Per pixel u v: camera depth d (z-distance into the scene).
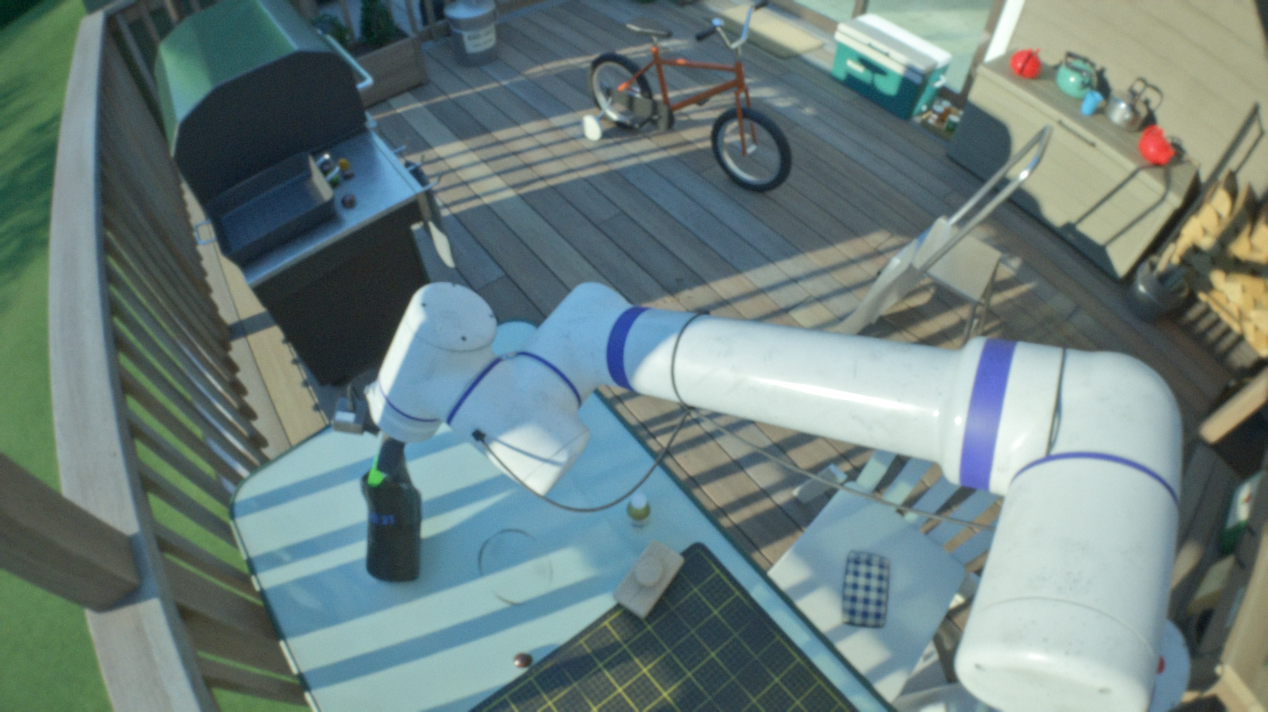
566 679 0.877
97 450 0.733
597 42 3.459
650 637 0.919
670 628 0.927
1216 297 2.052
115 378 0.832
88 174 1.156
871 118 3.036
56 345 0.848
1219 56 1.767
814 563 1.280
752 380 0.558
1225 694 0.692
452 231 2.469
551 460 0.643
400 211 1.288
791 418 0.547
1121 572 0.279
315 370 1.852
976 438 0.419
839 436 0.528
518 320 1.290
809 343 0.539
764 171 2.721
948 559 1.274
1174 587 1.299
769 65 3.329
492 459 0.663
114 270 1.115
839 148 2.854
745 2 3.888
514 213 2.532
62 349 0.843
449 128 2.919
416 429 0.700
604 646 0.909
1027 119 2.366
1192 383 2.055
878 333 2.182
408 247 1.794
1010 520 0.363
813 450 1.905
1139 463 0.319
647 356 0.635
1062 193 2.403
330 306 1.732
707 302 2.256
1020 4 2.463
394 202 1.264
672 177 2.678
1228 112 1.864
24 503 0.460
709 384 0.591
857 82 3.146
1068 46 2.392
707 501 1.806
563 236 2.452
